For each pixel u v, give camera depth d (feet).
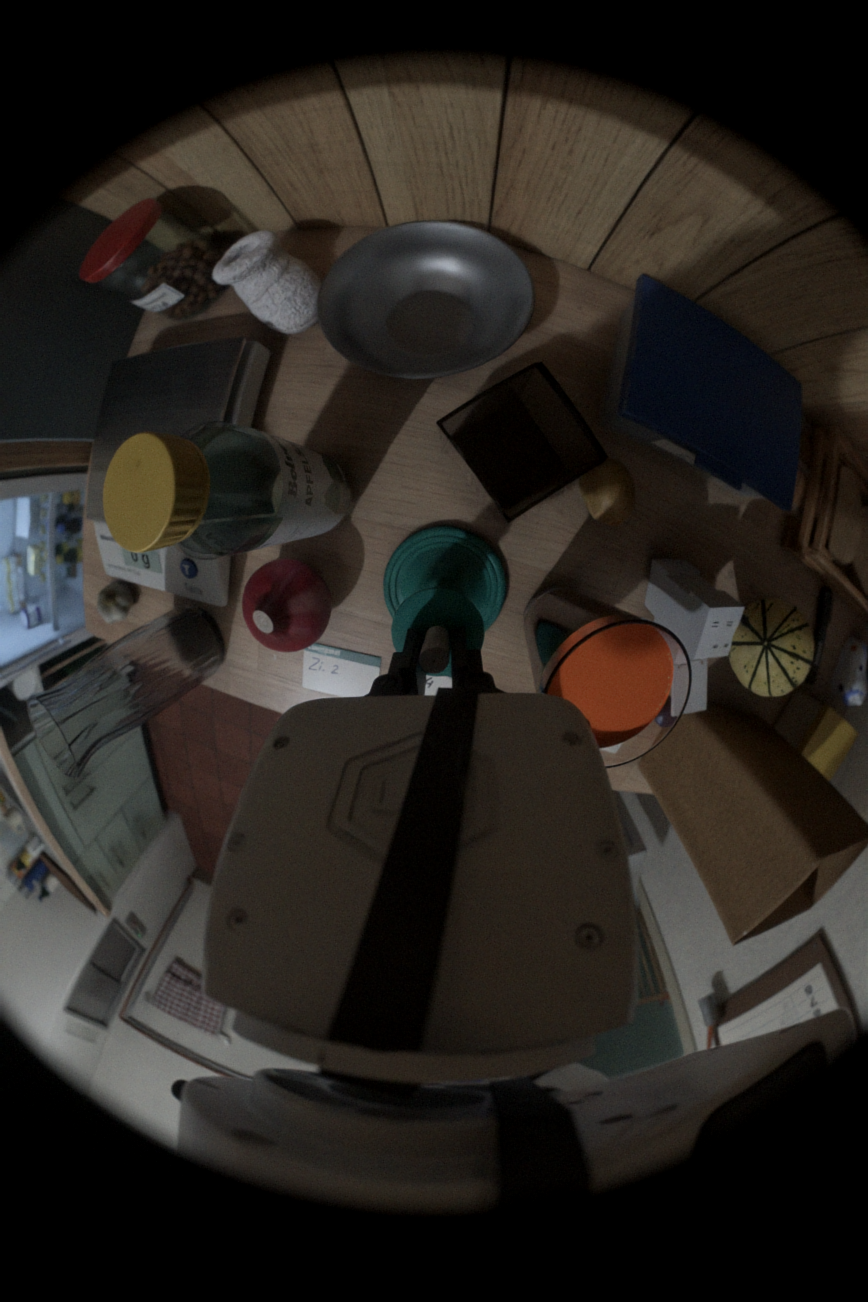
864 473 0.572
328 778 0.273
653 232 0.364
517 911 0.169
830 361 0.360
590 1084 0.533
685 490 0.863
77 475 2.181
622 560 0.947
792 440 0.568
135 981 2.756
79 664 3.260
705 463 0.638
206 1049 2.257
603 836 0.213
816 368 0.438
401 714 0.343
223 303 0.696
